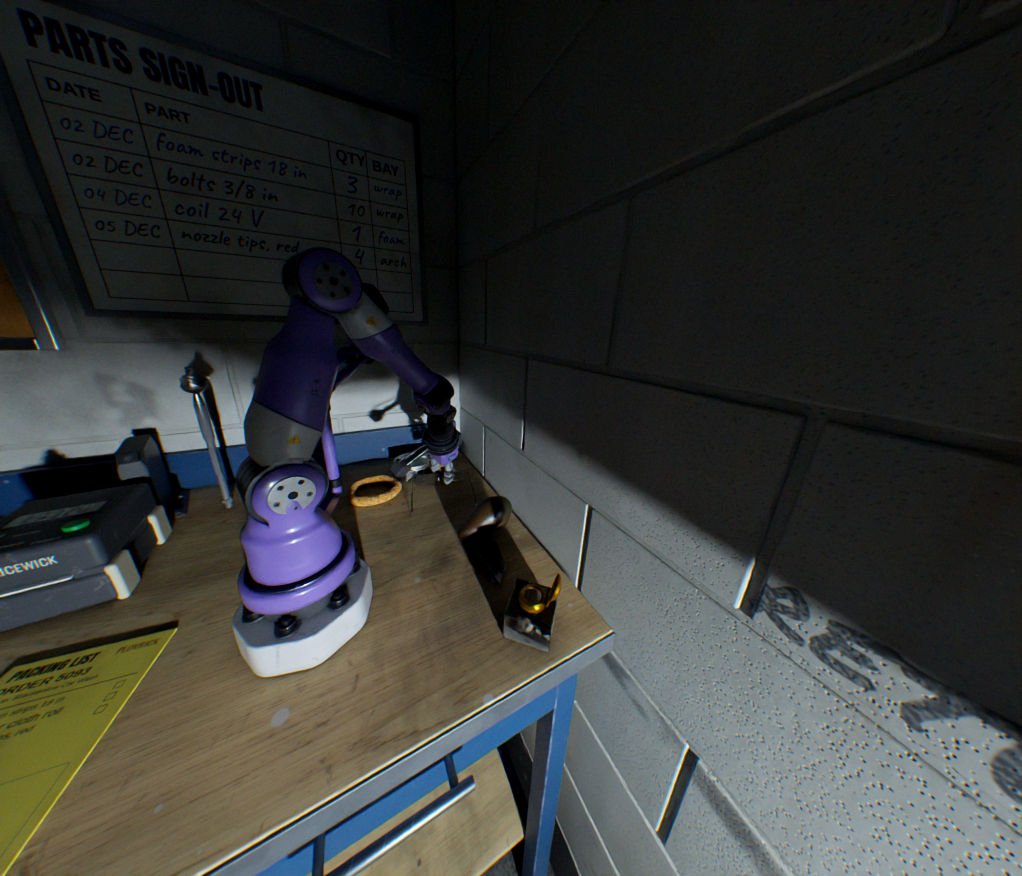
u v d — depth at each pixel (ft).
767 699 0.859
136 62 1.640
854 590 0.678
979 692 0.548
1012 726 0.520
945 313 0.536
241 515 1.972
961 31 0.500
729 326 0.841
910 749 0.637
